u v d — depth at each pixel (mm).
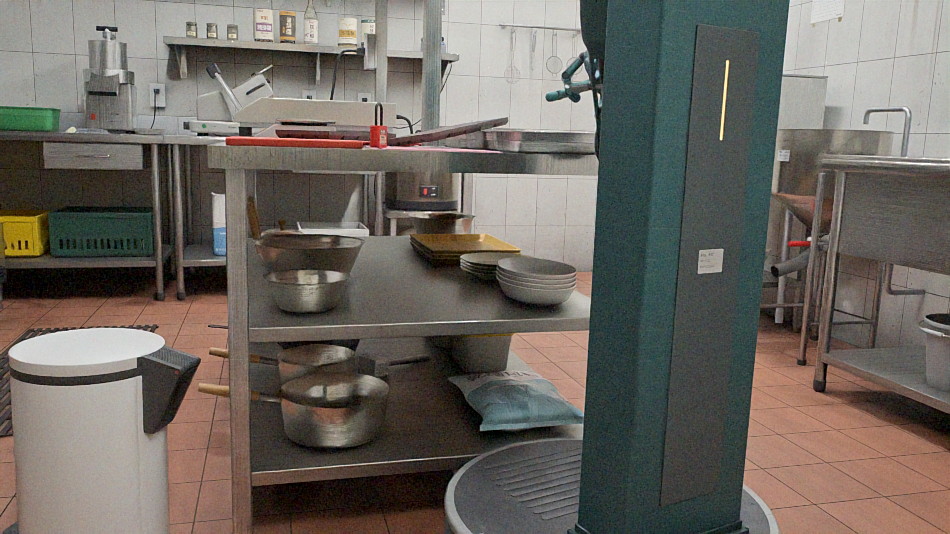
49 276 4124
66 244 3665
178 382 1367
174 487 1777
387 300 1715
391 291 1817
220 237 3848
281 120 1868
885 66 3087
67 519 1324
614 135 1005
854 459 2060
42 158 4019
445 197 4100
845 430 2272
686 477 1070
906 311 3002
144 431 1378
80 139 3470
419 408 1862
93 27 3977
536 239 4812
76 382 1290
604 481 1064
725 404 1087
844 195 2506
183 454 1960
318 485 1810
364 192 4419
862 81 3207
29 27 3902
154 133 3589
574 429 1757
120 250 3732
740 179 1028
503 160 1475
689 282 1011
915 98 2947
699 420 1065
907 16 2978
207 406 2307
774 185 3022
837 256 2540
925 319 2262
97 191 4114
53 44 3943
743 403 1110
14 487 1753
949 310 2738
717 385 1072
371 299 1720
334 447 1593
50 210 3916
